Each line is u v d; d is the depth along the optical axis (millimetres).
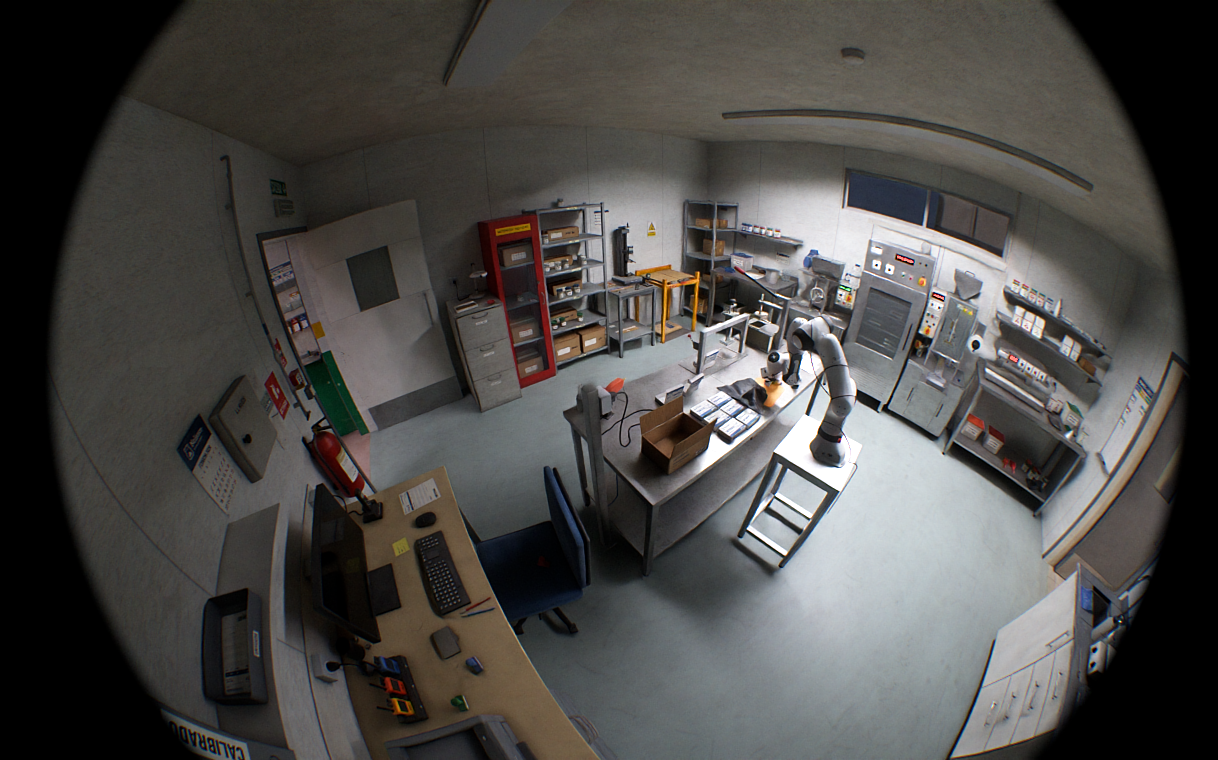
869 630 1101
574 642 1327
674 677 1138
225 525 390
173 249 282
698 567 1703
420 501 1295
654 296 3792
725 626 1357
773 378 1721
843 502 1948
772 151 3200
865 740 532
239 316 747
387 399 2716
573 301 3835
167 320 287
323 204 1781
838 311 3267
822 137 2343
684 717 937
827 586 1435
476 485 2278
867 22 419
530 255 2914
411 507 1259
